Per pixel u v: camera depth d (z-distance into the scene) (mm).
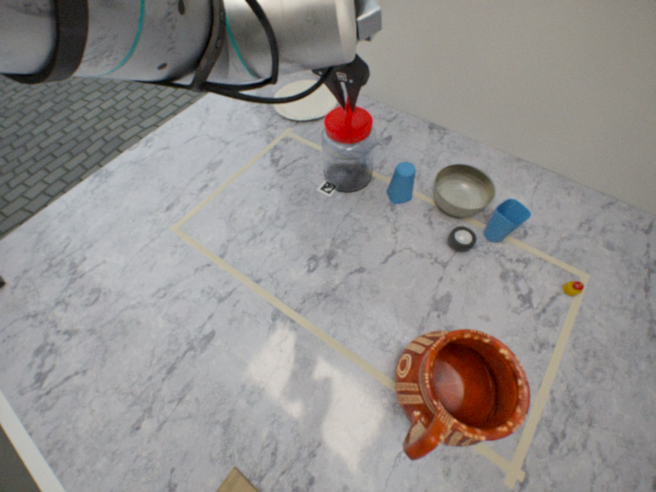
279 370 563
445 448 491
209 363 574
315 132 896
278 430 514
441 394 523
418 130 883
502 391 401
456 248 646
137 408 539
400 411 521
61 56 127
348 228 718
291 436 509
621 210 713
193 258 694
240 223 738
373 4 357
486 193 704
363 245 693
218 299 640
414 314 607
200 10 190
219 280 663
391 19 740
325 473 481
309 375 557
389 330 593
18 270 697
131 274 679
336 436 506
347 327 599
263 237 715
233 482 472
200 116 959
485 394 487
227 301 637
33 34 111
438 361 547
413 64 795
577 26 542
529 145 767
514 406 358
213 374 564
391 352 571
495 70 685
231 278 664
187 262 689
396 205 747
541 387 529
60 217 773
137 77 191
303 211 749
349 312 614
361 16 360
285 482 477
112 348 596
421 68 790
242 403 537
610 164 682
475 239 637
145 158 871
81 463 498
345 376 553
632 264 641
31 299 657
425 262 664
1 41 105
